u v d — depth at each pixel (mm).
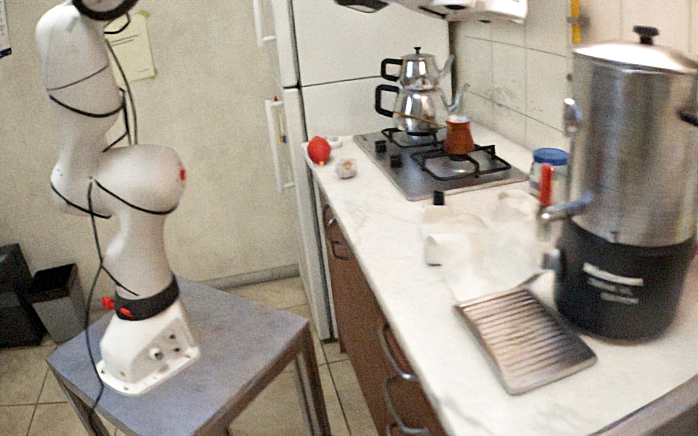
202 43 2017
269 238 2463
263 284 2523
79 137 623
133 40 1925
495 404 552
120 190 678
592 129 540
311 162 1430
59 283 2197
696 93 446
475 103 1658
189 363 811
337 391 1783
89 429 885
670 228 518
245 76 2125
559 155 975
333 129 1675
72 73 570
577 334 622
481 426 523
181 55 2013
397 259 894
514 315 703
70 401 865
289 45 1527
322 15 1512
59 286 2201
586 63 522
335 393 1774
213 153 2226
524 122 1367
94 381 767
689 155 478
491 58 1474
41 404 1692
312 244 1827
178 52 2004
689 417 481
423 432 806
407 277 837
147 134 2109
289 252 2520
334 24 1533
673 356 559
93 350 850
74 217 2158
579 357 580
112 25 1871
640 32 507
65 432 1559
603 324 601
